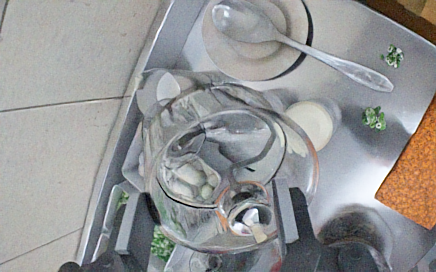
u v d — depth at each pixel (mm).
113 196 527
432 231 343
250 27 416
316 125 341
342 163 393
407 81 339
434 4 641
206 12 427
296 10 373
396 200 353
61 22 296
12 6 233
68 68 343
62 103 368
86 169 486
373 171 375
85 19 321
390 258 375
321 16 376
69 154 430
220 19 426
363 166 380
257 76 410
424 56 324
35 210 421
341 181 397
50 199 442
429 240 346
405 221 361
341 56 373
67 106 377
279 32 380
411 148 342
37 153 371
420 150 335
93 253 615
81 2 302
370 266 95
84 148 453
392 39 339
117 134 468
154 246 540
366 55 358
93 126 444
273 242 455
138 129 467
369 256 98
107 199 544
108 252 118
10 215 375
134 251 124
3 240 382
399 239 366
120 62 416
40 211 433
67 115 385
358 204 389
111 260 113
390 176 359
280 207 128
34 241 454
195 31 461
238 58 426
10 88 284
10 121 306
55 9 279
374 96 362
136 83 405
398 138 355
